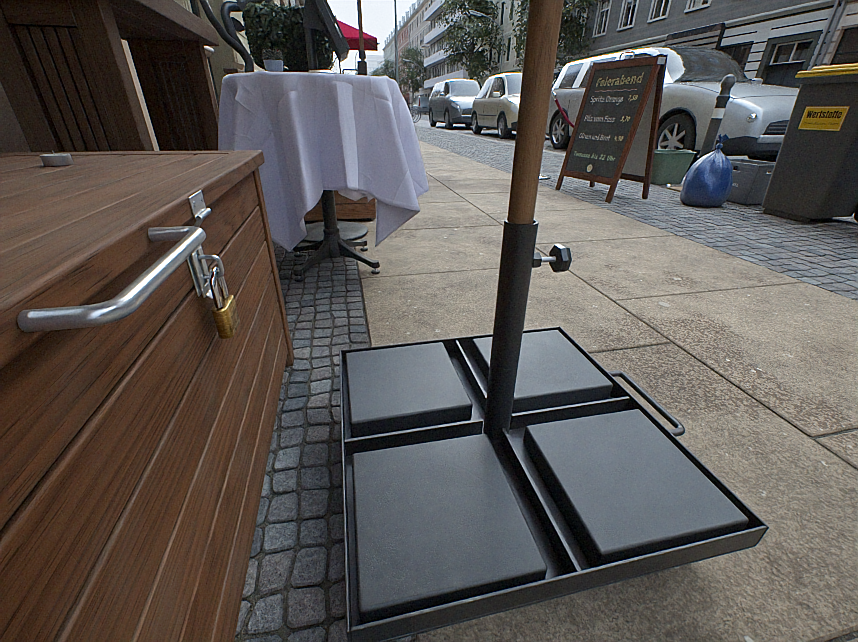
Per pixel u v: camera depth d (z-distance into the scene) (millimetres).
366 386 773
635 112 2876
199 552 415
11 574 200
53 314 198
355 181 1350
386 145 1391
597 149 3180
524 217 517
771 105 4162
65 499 240
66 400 249
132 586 297
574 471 595
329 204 1662
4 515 199
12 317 192
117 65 902
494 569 467
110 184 485
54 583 226
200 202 456
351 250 1729
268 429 767
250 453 632
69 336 257
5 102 1004
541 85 445
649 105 2937
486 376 857
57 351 245
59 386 244
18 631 201
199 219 440
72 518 244
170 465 372
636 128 2873
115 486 288
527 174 491
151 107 1550
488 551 486
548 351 892
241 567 539
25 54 876
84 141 974
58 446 238
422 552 484
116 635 274
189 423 421
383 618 443
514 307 574
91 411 271
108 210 355
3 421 204
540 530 553
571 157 3424
